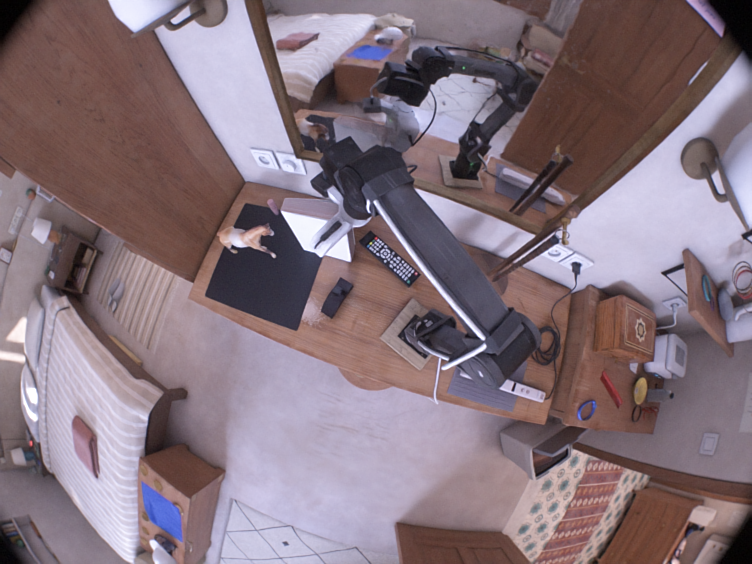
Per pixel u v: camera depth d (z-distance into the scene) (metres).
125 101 0.268
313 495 1.196
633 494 0.976
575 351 0.637
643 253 0.391
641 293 0.519
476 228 0.666
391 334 0.685
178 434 1.261
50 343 0.853
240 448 1.263
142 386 0.956
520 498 1.145
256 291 0.725
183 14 0.195
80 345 0.889
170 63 0.313
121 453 0.746
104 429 0.770
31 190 0.682
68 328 0.909
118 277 1.542
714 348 0.312
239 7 0.208
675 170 0.180
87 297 1.502
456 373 0.664
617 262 0.481
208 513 0.990
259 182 0.824
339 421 1.322
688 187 0.177
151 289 1.512
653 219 0.297
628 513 0.835
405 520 1.147
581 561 0.828
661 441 0.434
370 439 1.295
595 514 0.996
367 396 1.359
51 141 0.144
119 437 0.765
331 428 1.312
